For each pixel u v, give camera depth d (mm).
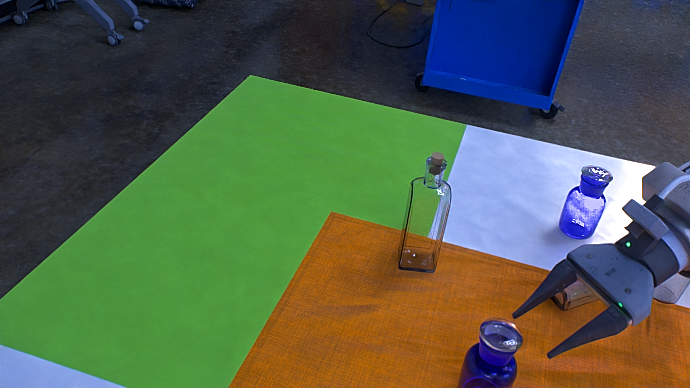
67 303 793
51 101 2807
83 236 895
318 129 1195
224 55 3360
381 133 1204
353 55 3511
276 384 720
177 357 740
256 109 1237
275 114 1227
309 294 839
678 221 662
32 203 2227
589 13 4431
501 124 3006
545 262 937
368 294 849
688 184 665
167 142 2622
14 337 744
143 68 3150
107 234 903
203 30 3605
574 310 860
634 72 3649
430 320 821
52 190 2296
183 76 3120
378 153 1144
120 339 754
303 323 797
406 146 1173
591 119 3127
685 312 877
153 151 2559
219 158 1086
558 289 717
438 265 909
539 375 764
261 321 795
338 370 743
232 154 1099
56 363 720
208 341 762
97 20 3270
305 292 842
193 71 3174
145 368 724
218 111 1217
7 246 2042
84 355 731
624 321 659
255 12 3905
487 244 959
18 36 3312
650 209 648
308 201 1008
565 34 2847
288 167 1082
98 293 810
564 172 1147
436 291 865
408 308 834
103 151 2527
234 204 985
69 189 2309
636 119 3167
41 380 700
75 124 2671
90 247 878
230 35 3583
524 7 2832
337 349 768
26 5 3344
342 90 3152
